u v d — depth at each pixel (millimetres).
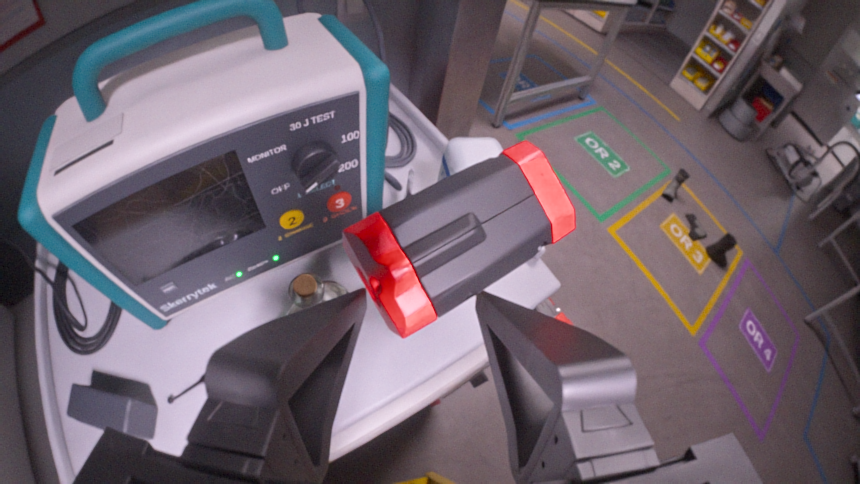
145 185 211
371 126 303
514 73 1811
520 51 1693
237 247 329
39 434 326
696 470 51
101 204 194
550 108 2419
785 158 2844
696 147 2586
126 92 224
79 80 170
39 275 333
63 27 277
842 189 2021
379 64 261
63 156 178
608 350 76
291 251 388
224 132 225
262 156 262
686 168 2359
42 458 307
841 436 1222
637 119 2599
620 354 73
